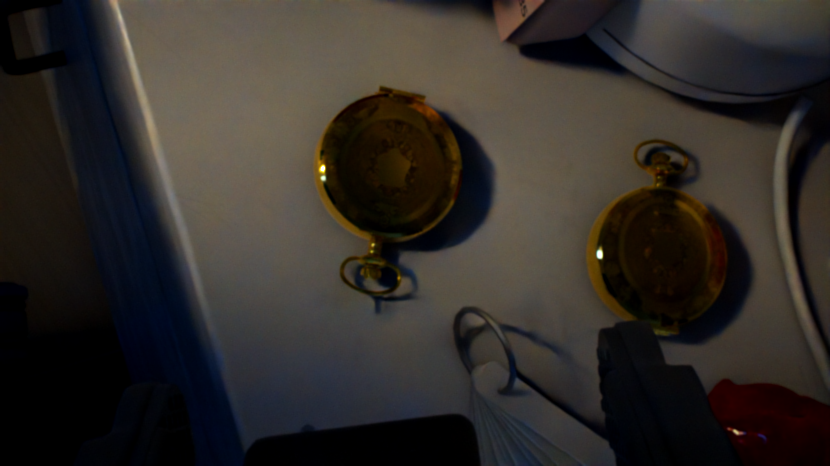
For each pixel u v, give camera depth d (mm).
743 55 381
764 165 441
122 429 244
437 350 402
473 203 413
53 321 1204
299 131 402
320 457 165
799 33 369
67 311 1209
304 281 395
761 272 434
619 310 409
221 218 392
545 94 425
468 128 417
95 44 534
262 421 385
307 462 164
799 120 429
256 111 400
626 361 244
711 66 395
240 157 396
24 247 1208
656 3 377
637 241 409
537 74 426
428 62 417
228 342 386
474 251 410
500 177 417
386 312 400
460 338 401
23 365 1191
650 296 408
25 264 1206
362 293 393
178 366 572
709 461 207
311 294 395
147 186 487
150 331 691
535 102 424
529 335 410
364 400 394
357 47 412
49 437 1186
